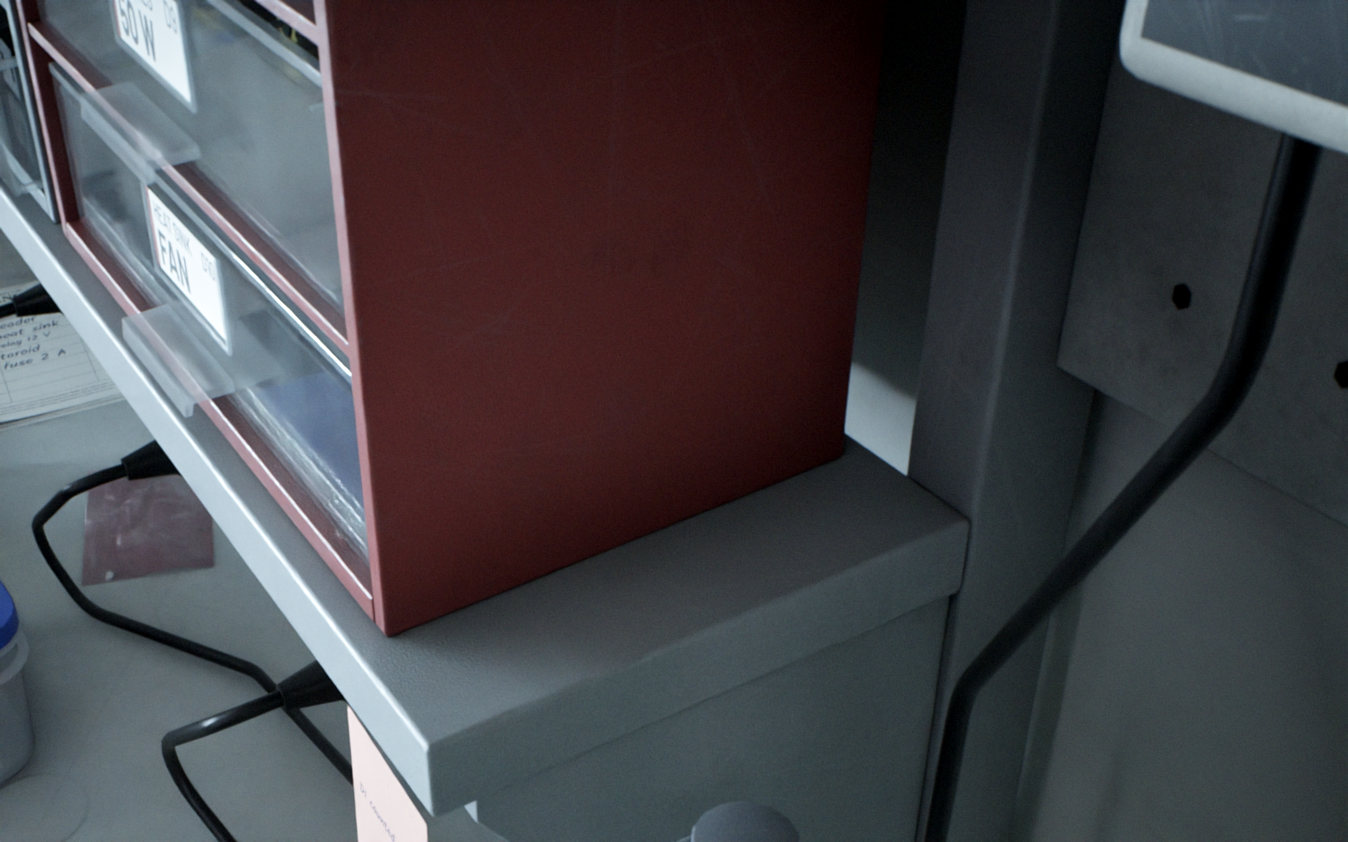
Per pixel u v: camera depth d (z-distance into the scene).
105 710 0.831
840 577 0.453
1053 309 0.437
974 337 0.443
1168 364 0.413
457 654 0.444
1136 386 0.424
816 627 0.459
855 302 0.465
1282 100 0.248
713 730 0.467
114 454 1.015
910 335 0.541
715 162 0.420
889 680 0.491
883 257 0.542
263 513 0.504
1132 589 0.488
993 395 0.444
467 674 0.437
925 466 0.477
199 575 0.911
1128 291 0.418
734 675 0.454
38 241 0.670
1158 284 0.409
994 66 0.409
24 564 0.936
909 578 0.465
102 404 1.062
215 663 0.844
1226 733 0.472
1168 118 0.392
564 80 0.390
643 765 0.462
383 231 0.389
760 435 0.474
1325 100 0.242
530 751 0.433
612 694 0.436
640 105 0.403
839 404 0.482
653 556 0.467
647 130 0.407
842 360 0.474
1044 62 0.395
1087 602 0.506
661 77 0.401
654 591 0.455
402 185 0.385
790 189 0.435
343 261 0.392
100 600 0.902
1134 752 0.507
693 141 0.414
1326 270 0.368
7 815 0.780
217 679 0.840
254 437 0.521
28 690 0.849
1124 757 0.512
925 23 0.494
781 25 0.409
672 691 0.446
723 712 0.465
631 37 0.392
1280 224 0.274
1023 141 0.407
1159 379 0.417
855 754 0.502
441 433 0.425
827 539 0.465
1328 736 0.442
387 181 0.383
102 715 0.828
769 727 0.477
